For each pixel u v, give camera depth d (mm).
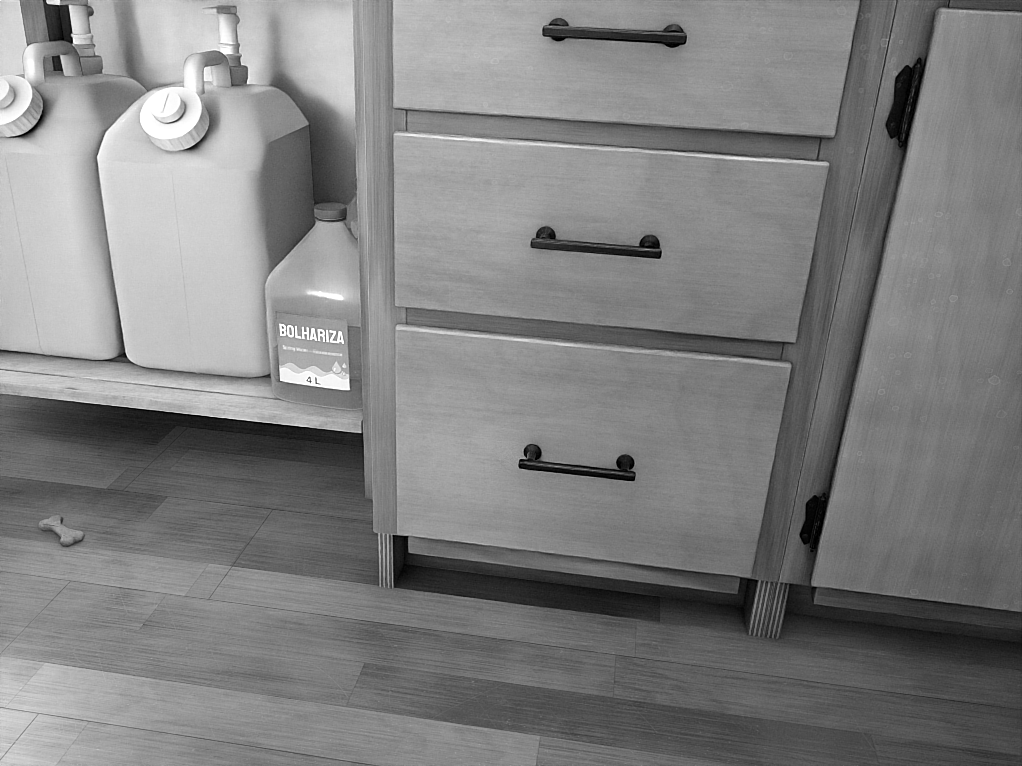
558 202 833
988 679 985
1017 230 783
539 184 829
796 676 977
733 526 944
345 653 979
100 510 1206
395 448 980
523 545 992
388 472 994
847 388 877
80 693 910
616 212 829
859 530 924
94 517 1191
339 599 1060
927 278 811
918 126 762
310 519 1208
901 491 899
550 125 818
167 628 1002
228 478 1293
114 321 1321
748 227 817
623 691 945
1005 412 851
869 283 833
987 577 924
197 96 1177
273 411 1226
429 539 1022
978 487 885
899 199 788
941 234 794
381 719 896
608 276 854
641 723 906
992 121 752
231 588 1070
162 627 1004
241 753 851
